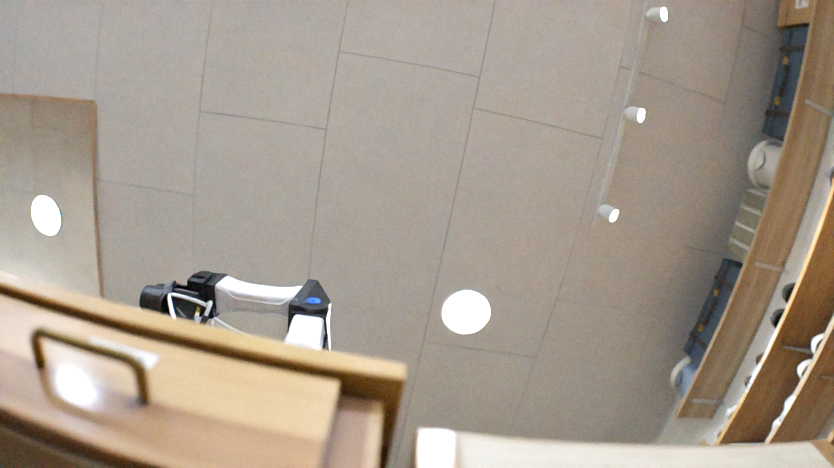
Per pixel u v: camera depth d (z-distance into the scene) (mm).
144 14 1709
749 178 1995
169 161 1943
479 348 2283
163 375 305
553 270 2145
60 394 251
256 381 329
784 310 1450
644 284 2180
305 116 1895
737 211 2054
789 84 1589
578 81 1853
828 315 1446
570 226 2073
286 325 2229
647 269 2152
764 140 1928
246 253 2099
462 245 2097
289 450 270
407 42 1799
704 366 1969
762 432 1642
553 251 2113
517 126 1920
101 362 296
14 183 2095
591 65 1829
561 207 2042
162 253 2094
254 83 1840
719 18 1738
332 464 286
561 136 1934
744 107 1876
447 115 1902
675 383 2182
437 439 345
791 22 1565
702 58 1805
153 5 1699
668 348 2315
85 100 1820
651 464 347
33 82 1776
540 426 2471
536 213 2050
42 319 318
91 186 2118
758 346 1883
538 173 1989
